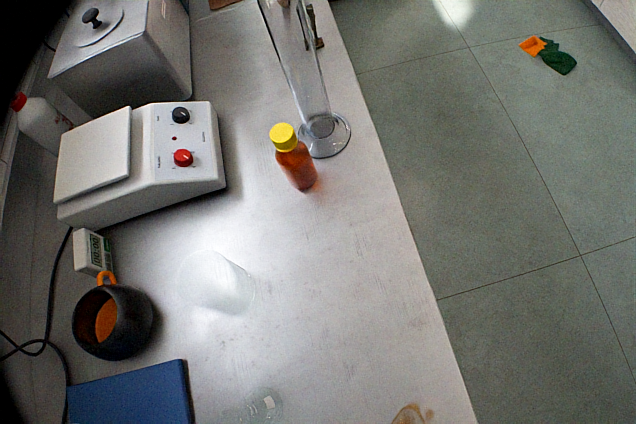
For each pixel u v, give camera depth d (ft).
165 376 1.488
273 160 1.867
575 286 4.428
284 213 1.758
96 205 1.577
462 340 4.313
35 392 1.528
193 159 1.696
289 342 1.547
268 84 2.051
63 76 1.559
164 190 1.650
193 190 1.725
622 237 4.595
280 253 1.689
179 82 1.898
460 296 4.493
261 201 1.789
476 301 4.458
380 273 1.623
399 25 6.172
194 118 1.796
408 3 6.373
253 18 2.277
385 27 6.176
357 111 1.936
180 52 1.972
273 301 1.613
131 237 1.777
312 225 1.726
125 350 1.468
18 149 1.797
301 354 1.527
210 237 1.743
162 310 1.633
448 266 4.633
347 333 1.543
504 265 4.586
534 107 5.382
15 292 1.602
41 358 1.588
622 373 4.029
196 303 1.634
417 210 4.928
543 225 4.730
